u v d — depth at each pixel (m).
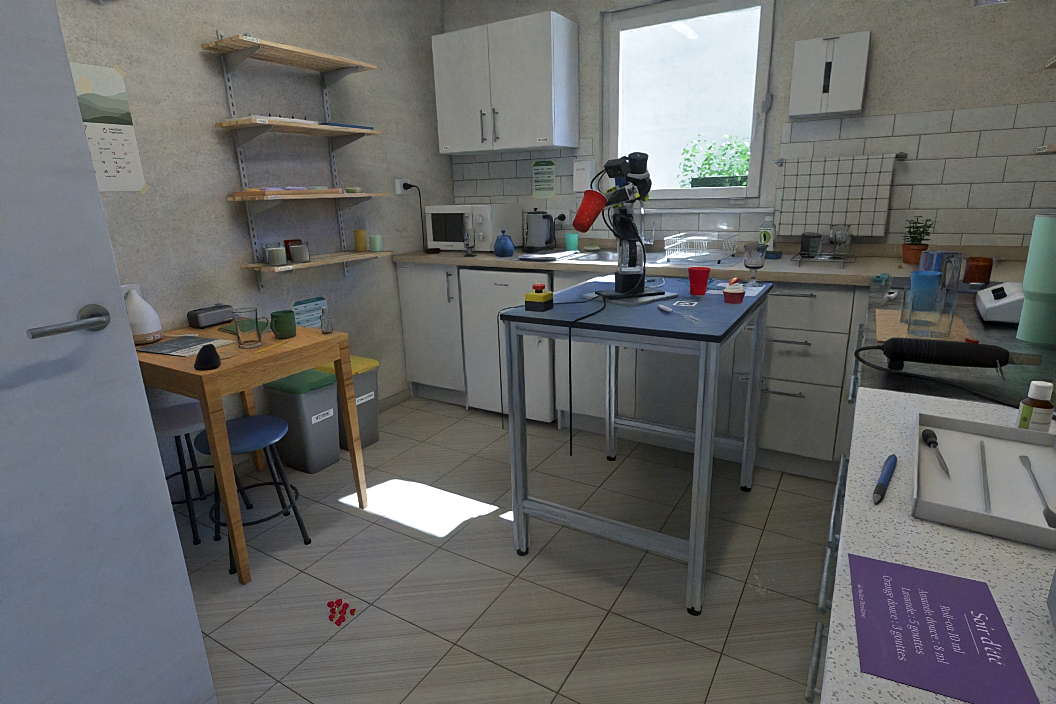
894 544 0.543
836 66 2.367
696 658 1.536
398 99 3.177
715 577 1.850
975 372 1.013
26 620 1.037
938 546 0.538
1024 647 0.420
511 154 3.396
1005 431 0.742
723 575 1.860
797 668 1.494
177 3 2.156
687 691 1.436
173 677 1.295
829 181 2.525
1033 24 2.126
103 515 1.131
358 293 3.093
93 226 1.062
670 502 2.296
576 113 3.093
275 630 1.682
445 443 2.902
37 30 0.960
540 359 2.931
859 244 2.579
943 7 2.243
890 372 1.021
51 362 1.028
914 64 2.333
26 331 0.955
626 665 1.520
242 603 1.798
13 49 0.936
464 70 3.076
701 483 1.576
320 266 2.859
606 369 2.546
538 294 1.764
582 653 1.566
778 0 2.554
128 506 1.170
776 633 1.612
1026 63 2.162
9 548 1.003
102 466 1.119
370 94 3.003
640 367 2.670
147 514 1.205
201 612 1.764
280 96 2.563
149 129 2.125
